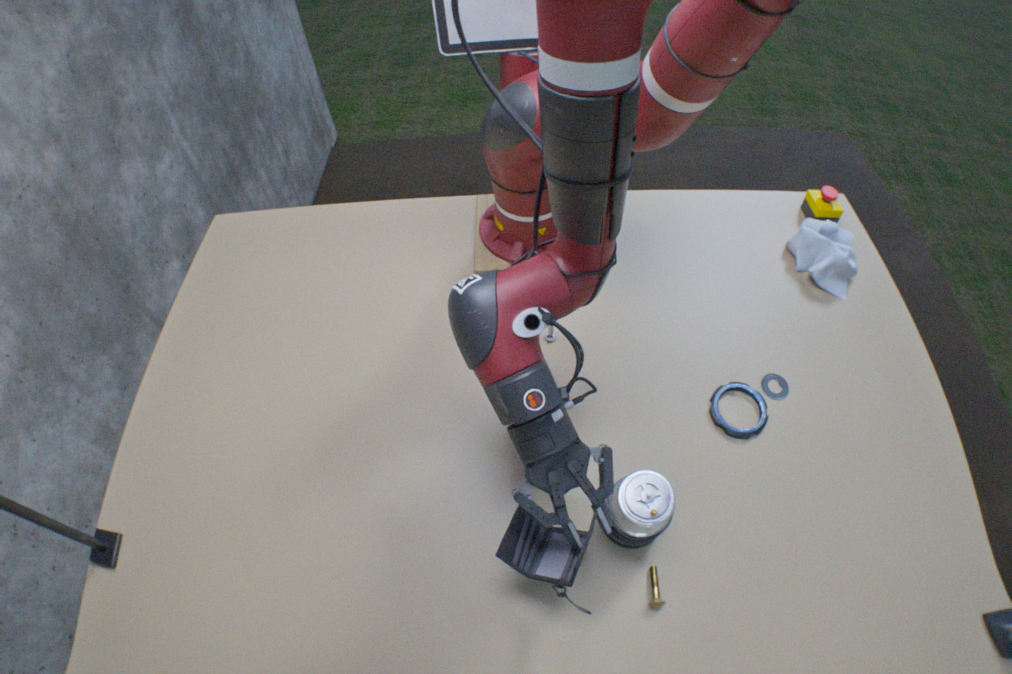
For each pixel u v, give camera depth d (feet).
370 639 1.955
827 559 2.020
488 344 1.804
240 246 3.438
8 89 2.254
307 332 2.951
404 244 3.348
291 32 7.053
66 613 2.462
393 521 2.274
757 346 2.746
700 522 2.196
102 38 3.092
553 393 1.759
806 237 2.977
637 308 2.945
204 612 1.997
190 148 4.627
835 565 1.996
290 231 3.495
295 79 7.307
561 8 1.106
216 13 4.863
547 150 1.514
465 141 8.845
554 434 1.817
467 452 2.469
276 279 3.223
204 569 2.125
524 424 1.824
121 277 3.626
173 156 4.339
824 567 1.999
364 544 2.211
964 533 1.945
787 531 2.127
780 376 2.617
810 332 2.782
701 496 2.269
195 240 4.758
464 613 2.019
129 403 3.634
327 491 2.369
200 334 2.981
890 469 2.239
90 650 1.807
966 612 1.702
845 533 2.080
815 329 2.792
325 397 2.684
